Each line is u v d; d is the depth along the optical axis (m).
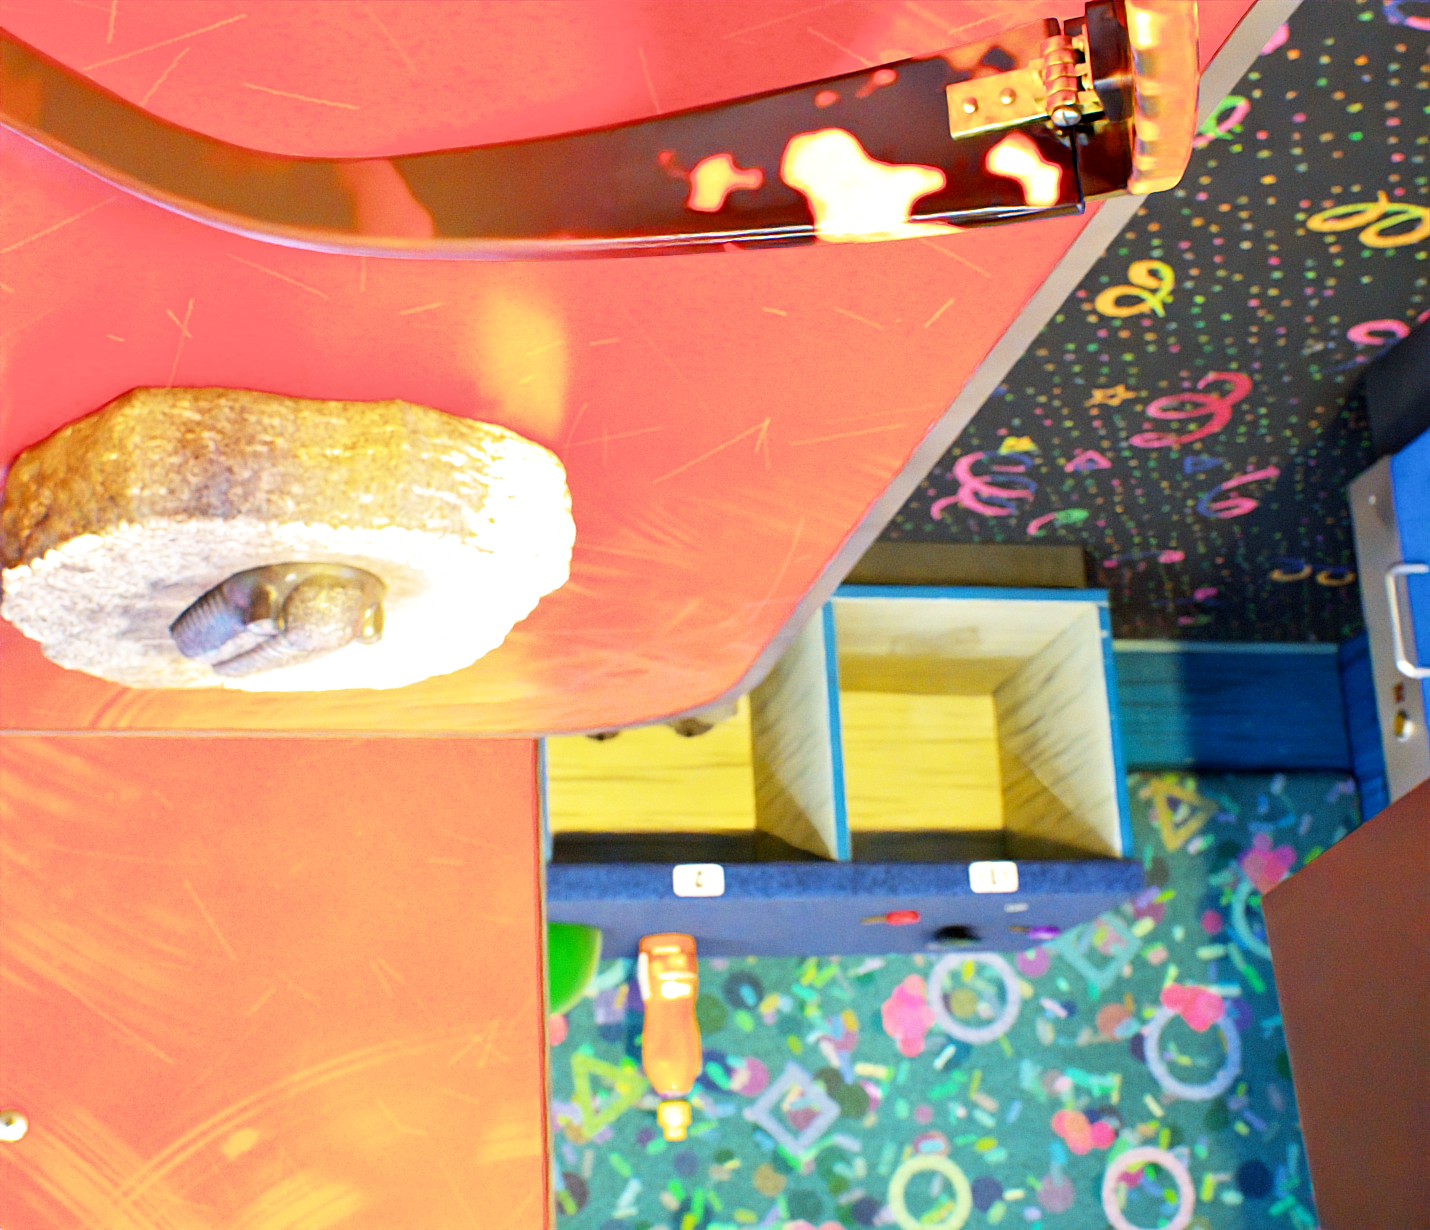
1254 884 3.074
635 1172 2.797
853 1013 2.912
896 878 2.531
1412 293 2.101
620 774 2.930
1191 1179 2.933
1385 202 1.921
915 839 2.982
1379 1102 0.073
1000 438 2.410
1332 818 3.126
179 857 0.883
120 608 0.376
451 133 0.276
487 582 0.370
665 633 0.481
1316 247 2.000
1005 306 0.332
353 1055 0.874
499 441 0.364
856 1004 2.916
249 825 0.892
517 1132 0.877
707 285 0.320
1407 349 2.186
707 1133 2.829
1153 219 1.935
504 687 0.515
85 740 0.889
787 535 0.424
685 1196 2.800
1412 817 0.078
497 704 0.529
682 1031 2.658
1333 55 1.686
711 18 0.254
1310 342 2.201
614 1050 2.837
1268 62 1.693
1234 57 0.266
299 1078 0.867
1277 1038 3.014
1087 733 2.714
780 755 2.806
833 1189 2.839
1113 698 2.664
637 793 2.927
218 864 0.885
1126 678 3.154
